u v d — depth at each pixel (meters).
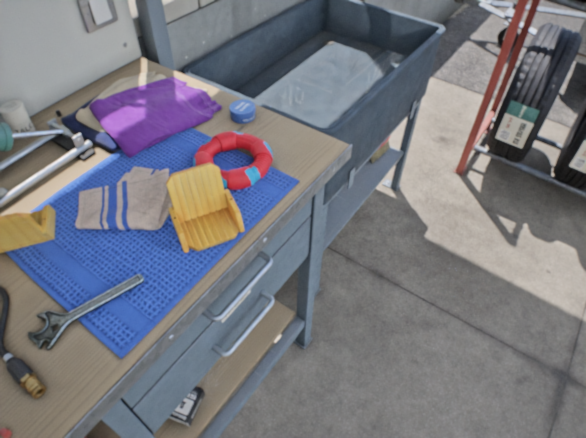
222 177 0.748
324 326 1.580
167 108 0.889
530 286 1.708
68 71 0.952
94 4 0.914
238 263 0.676
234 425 1.338
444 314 1.619
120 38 1.028
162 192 0.748
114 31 1.005
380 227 1.907
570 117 2.539
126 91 0.928
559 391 1.417
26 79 0.876
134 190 0.760
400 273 1.744
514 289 1.698
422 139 2.339
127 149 0.816
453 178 2.133
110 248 0.679
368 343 1.537
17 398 0.517
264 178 0.794
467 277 1.735
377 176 1.783
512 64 2.103
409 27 1.567
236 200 0.755
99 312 0.602
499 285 1.710
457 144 2.318
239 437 1.314
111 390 0.530
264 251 0.864
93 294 0.621
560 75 1.619
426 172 2.158
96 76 1.021
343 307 1.635
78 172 0.803
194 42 1.283
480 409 1.379
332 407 1.383
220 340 0.878
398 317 1.609
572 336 1.557
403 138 1.852
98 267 0.653
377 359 1.496
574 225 1.936
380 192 2.055
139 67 1.070
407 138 1.840
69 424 0.500
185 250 0.673
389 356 1.504
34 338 0.567
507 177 2.148
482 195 2.056
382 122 1.378
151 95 0.926
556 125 2.472
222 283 0.660
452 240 1.864
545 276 1.742
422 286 1.703
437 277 1.733
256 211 0.739
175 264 0.661
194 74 1.286
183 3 1.169
